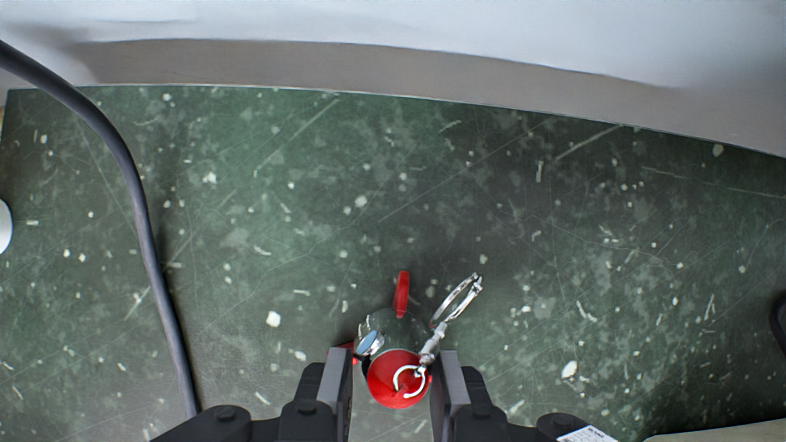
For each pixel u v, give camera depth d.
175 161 0.209
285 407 0.118
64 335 0.206
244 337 0.210
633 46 0.222
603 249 0.216
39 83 0.121
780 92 0.233
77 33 0.242
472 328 0.214
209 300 0.209
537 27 0.220
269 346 0.210
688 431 0.219
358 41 0.262
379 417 0.212
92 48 0.270
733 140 0.366
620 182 0.217
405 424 0.213
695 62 0.224
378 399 0.142
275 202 0.211
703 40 0.196
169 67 0.318
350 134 0.212
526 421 0.215
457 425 0.113
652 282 0.217
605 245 0.216
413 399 0.140
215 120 0.209
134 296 0.208
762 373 0.221
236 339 0.210
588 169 0.216
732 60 0.209
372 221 0.212
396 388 0.133
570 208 0.216
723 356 0.219
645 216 0.217
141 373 0.208
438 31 0.240
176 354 0.202
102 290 0.207
